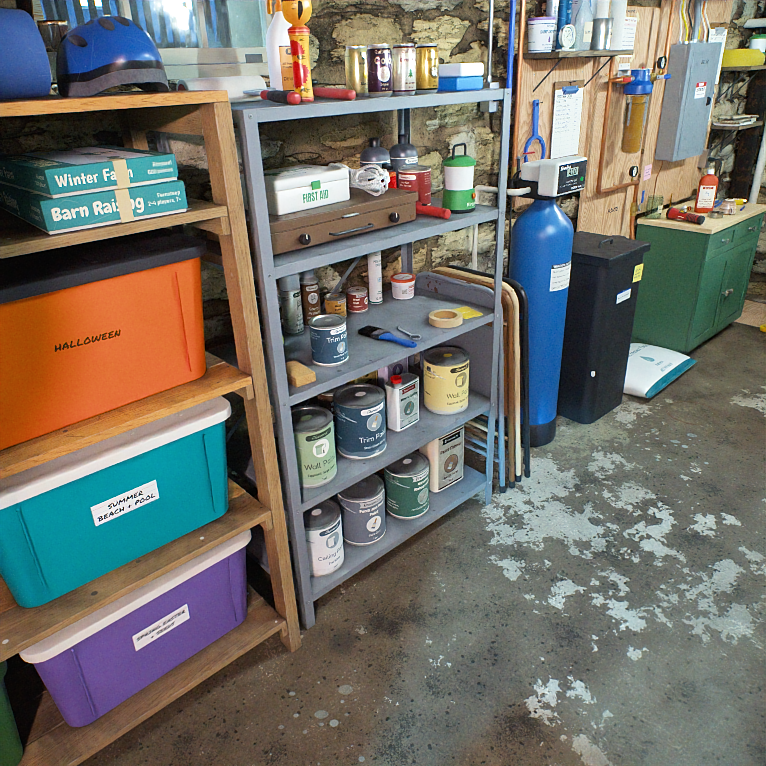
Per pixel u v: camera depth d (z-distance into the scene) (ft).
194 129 4.383
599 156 10.196
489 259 9.512
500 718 5.620
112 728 5.171
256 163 4.572
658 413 10.320
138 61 3.906
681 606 6.688
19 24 3.517
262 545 7.200
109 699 5.252
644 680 5.910
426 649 6.313
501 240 6.806
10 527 4.235
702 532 7.711
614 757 5.269
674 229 11.238
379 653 6.290
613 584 7.002
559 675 5.991
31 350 3.979
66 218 3.774
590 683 5.902
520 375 8.065
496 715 5.647
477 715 5.654
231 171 4.320
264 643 6.451
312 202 5.512
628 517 8.013
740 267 12.417
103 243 4.680
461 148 8.314
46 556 4.498
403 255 7.984
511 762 5.263
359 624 6.627
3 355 3.875
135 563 5.008
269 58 5.758
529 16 8.471
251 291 4.719
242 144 4.524
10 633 4.417
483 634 6.453
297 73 4.969
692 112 11.133
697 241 11.014
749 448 9.311
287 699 5.867
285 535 5.755
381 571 7.313
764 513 7.987
